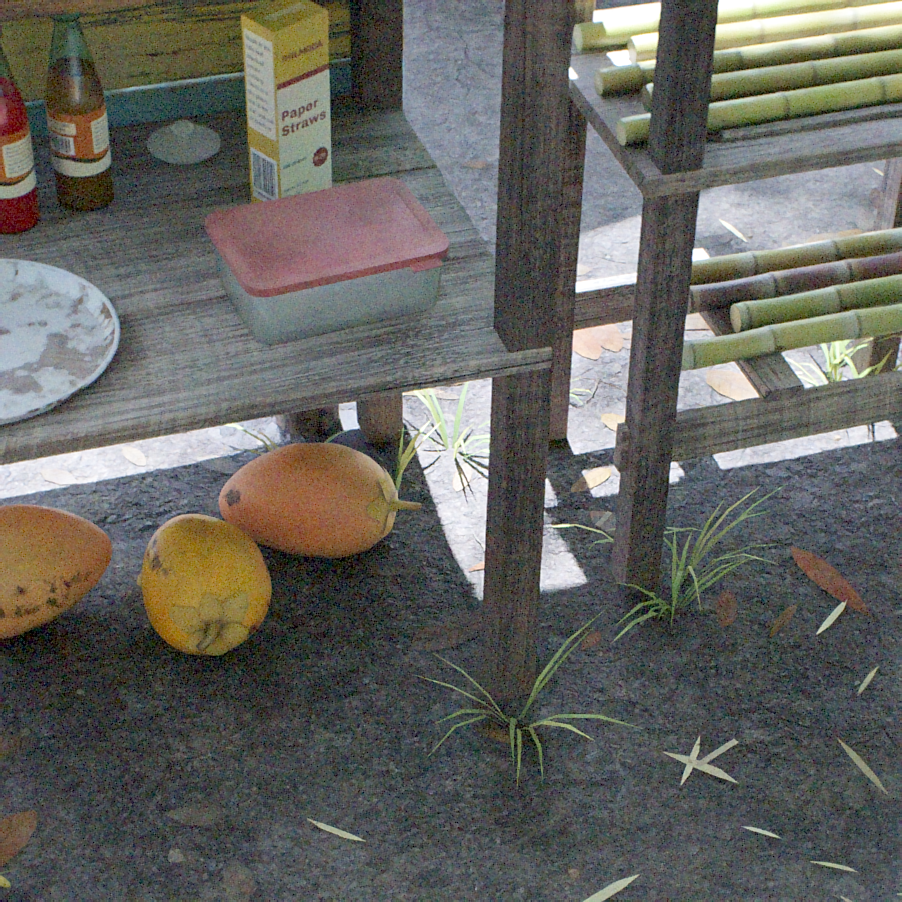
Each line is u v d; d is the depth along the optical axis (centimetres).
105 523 260.2
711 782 232.3
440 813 227.7
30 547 237.0
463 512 264.1
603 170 323.9
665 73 210.6
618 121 219.8
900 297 255.9
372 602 251.5
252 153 221.4
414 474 269.1
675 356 232.6
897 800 231.4
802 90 224.6
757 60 230.7
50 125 218.5
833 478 271.5
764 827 227.8
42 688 239.2
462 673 243.3
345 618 249.3
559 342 265.0
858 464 273.8
